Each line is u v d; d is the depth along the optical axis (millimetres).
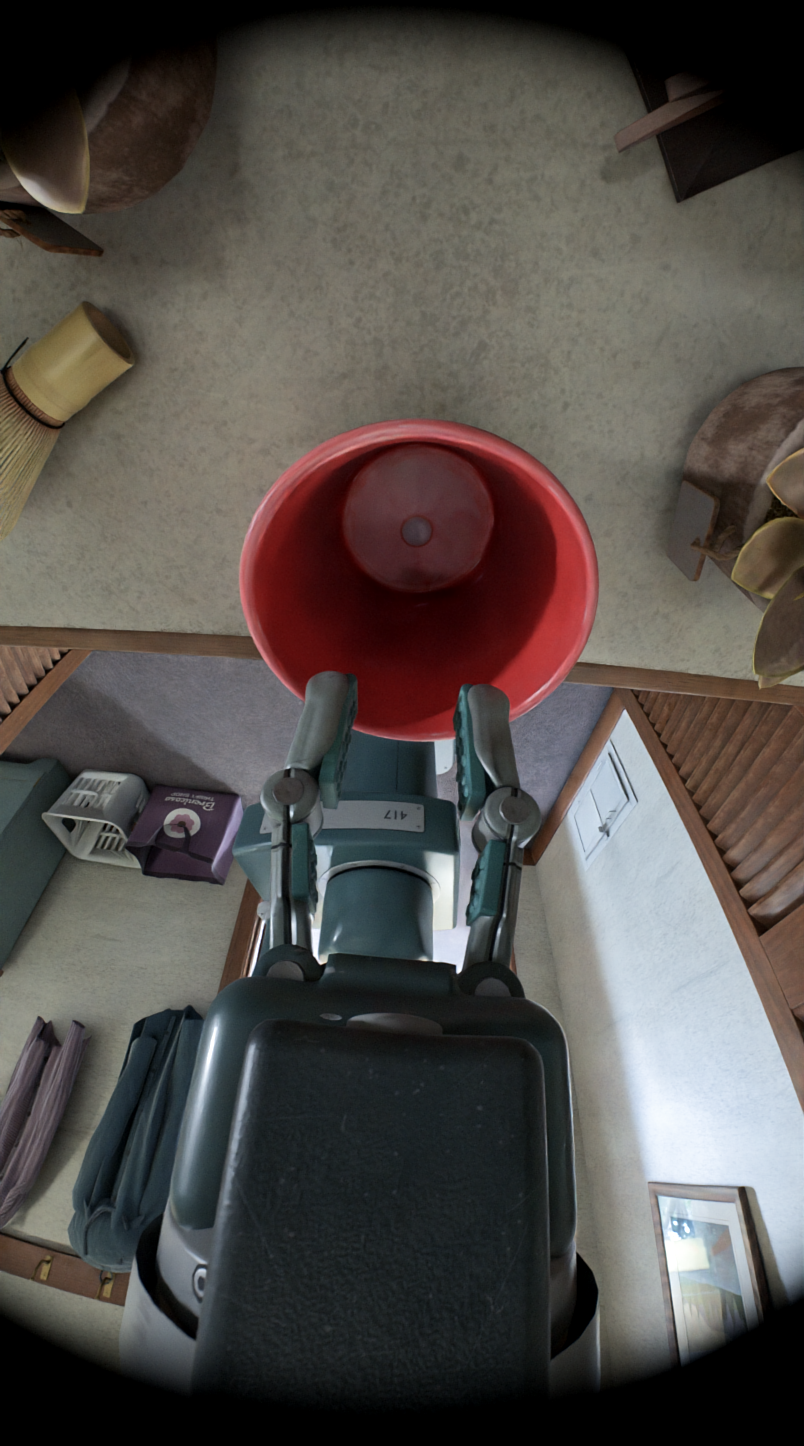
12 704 775
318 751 101
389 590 217
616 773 1327
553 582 143
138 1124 1074
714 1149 691
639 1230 822
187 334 151
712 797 654
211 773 1751
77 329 128
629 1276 799
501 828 91
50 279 134
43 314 142
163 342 153
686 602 221
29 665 801
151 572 223
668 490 184
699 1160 720
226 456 184
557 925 1655
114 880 1769
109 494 195
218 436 178
